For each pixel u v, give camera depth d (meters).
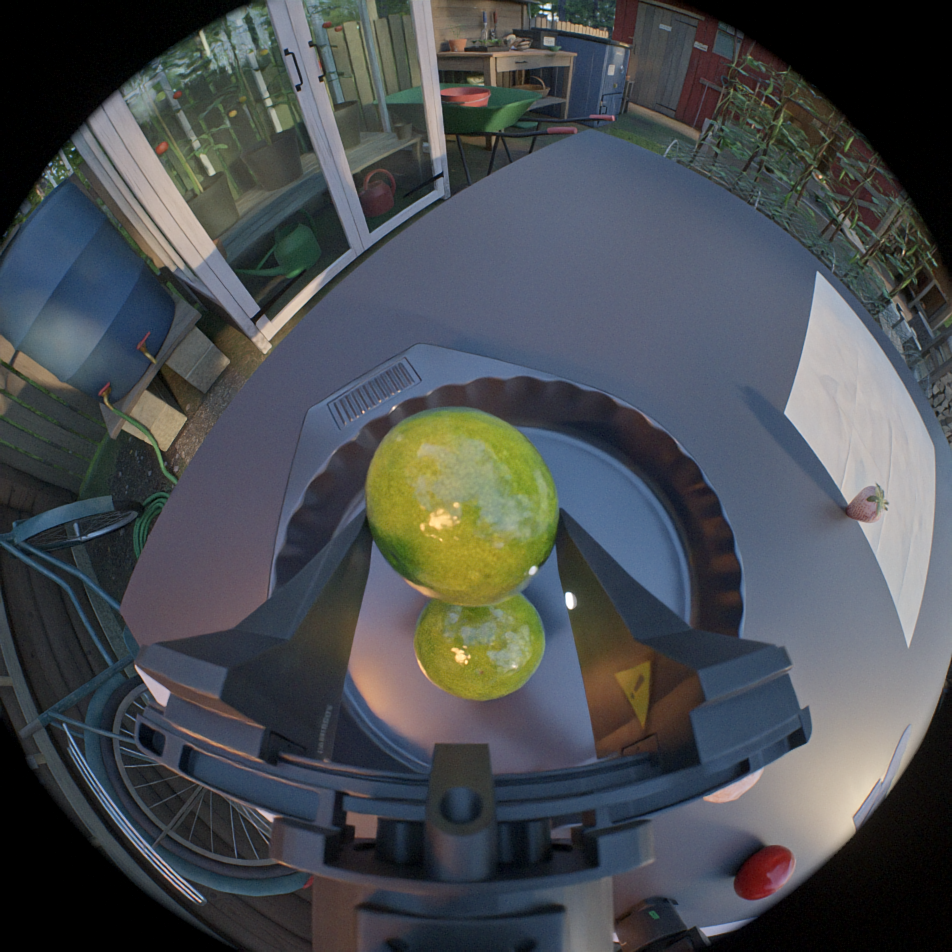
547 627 0.193
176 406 1.175
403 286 0.273
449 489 0.084
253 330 1.127
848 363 0.243
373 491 0.098
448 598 0.098
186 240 0.641
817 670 0.163
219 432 0.245
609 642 0.078
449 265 0.278
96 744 0.271
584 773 0.052
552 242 0.284
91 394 0.756
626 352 0.246
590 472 0.217
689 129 2.214
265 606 0.073
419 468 0.087
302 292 1.226
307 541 0.190
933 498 0.180
